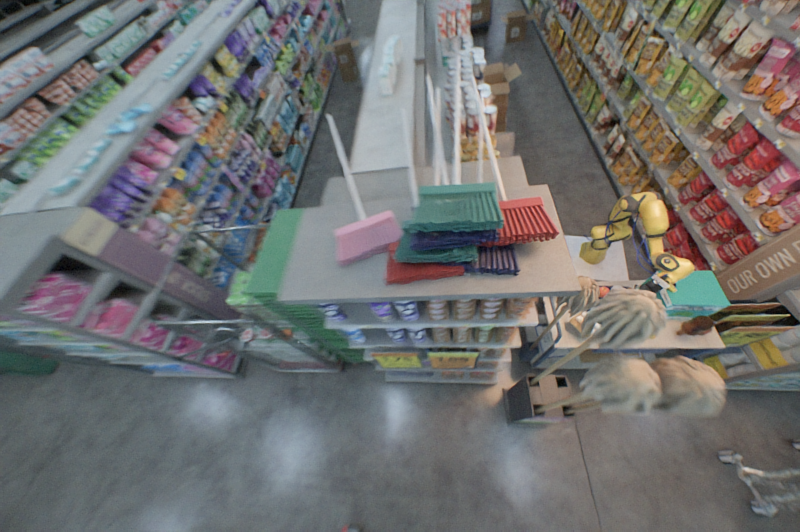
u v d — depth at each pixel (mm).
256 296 1515
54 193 1968
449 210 901
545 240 1038
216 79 3138
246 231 3523
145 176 2399
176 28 5716
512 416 2373
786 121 1792
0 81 3509
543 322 2669
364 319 1440
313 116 5329
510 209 1023
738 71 2127
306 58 5298
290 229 1667
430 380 2635
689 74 2440
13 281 1506
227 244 3214
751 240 2033
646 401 791
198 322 1625
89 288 1898
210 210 3070
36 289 1651
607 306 823
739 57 2037
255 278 1522
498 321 1309
